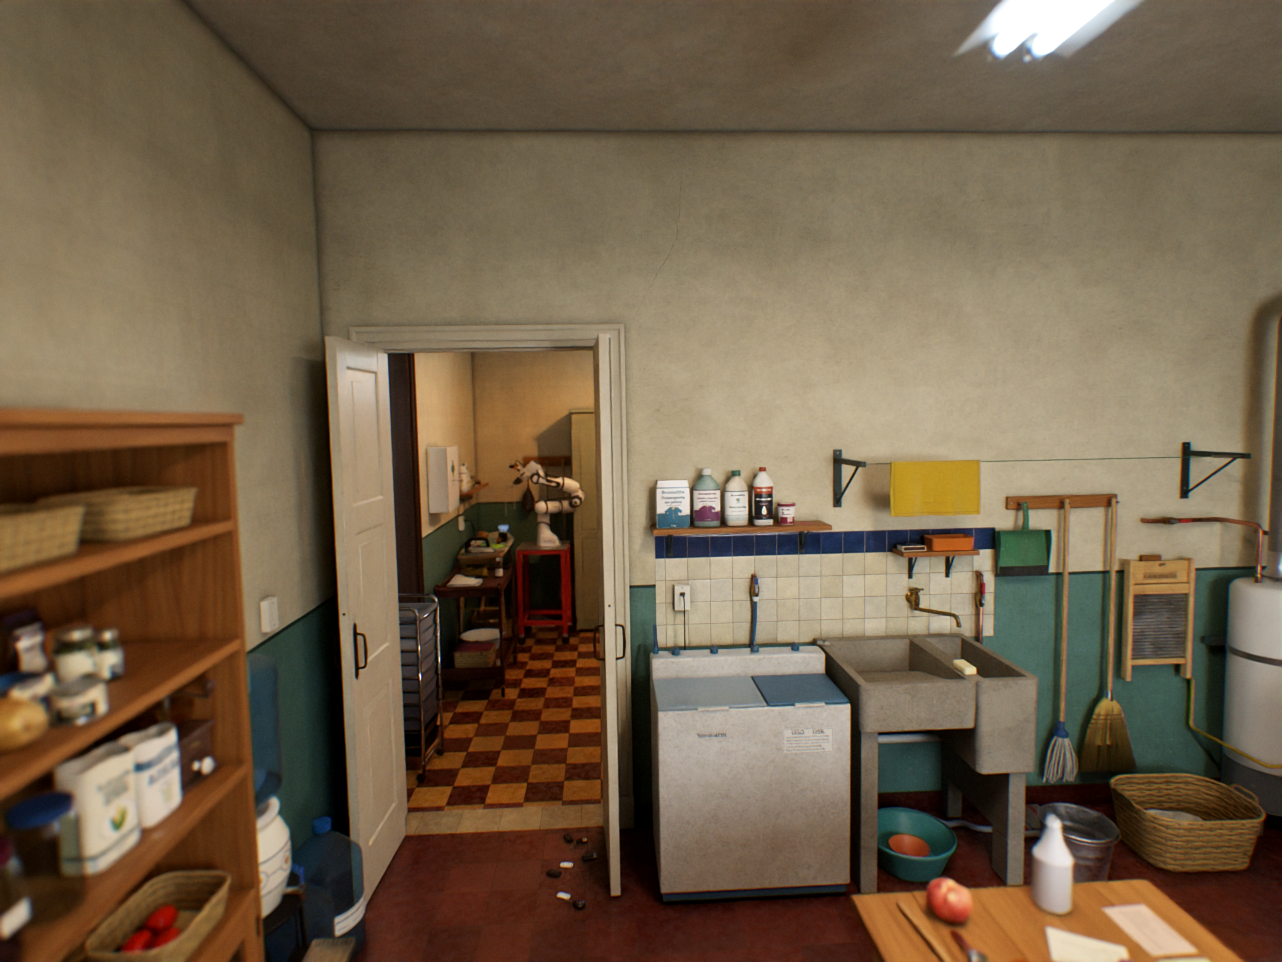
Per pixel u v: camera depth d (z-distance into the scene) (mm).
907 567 3361
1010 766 2807
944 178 3238
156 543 1357
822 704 2753
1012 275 3288
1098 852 2770
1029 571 3321
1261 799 3175
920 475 3017
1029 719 2795
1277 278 3356
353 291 3136
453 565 5748
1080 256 3298
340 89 2702
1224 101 2949
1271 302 3364
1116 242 3303
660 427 3252
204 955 1487
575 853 3166
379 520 3060
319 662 3027
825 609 3355
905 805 3442
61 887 1233
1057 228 3283
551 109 2908
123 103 1848
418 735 3861
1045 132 3241
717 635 3336
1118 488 3390
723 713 2750
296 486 2838
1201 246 3326
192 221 2151
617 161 3155
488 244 3152
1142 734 3489
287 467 2761
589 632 6477
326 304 3133
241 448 2412
